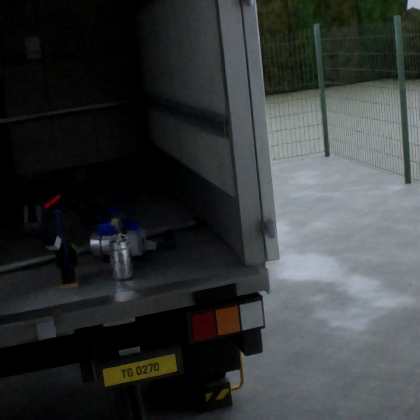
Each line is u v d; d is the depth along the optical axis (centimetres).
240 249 320.2
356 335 487.8
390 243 673.3
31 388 470.4
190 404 424.9
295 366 455.4
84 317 302.7
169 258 343.7
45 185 581.9
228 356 386.6
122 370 312.6
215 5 300.0
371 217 768.5
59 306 299.7
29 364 360.2
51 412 434.9
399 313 513.5
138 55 549.2
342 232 728.6
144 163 562.6
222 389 413.9
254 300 321.8
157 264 336.8
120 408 342.2
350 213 795.2
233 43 299.0
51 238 306.0
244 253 315.1
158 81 478.7
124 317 306.8
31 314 291.5
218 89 326.4
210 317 317.4
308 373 443.8
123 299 295.9
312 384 429.3
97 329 331.0
